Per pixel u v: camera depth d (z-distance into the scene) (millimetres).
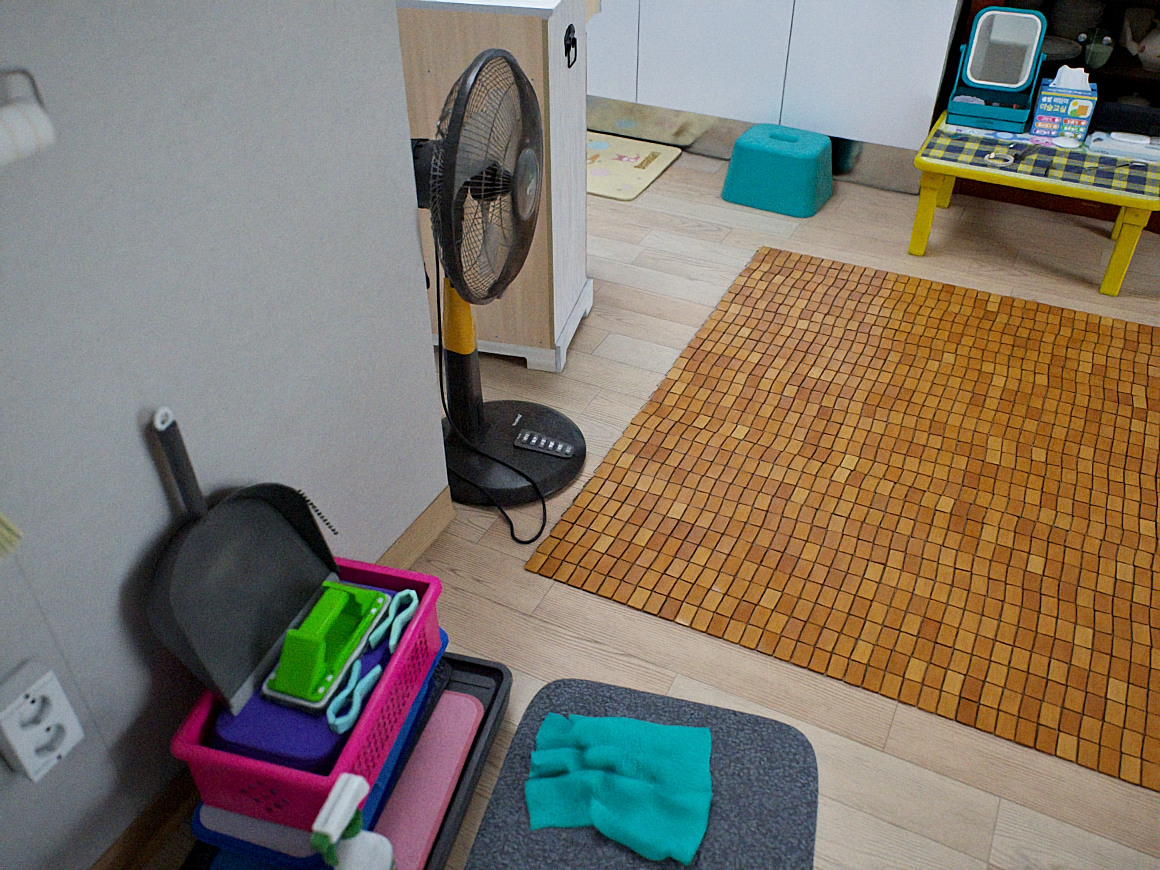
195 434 1259
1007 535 1880
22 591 1087
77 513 1126
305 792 1214
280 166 1264
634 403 2227
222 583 1297
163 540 1260
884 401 2220
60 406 1065
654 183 3156
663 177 3192
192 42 1089
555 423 2111
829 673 1627
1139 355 2361
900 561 1828
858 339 2421
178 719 1383
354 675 1287
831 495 1972
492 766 1500
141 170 1075
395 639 1336
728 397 2234
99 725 1249
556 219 2127
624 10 3106
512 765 1487
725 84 3089
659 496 1976
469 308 1889
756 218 2957
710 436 2123
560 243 2193
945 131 2757
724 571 1810
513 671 1640
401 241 1547
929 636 1688
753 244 2826
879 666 1638
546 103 1945
